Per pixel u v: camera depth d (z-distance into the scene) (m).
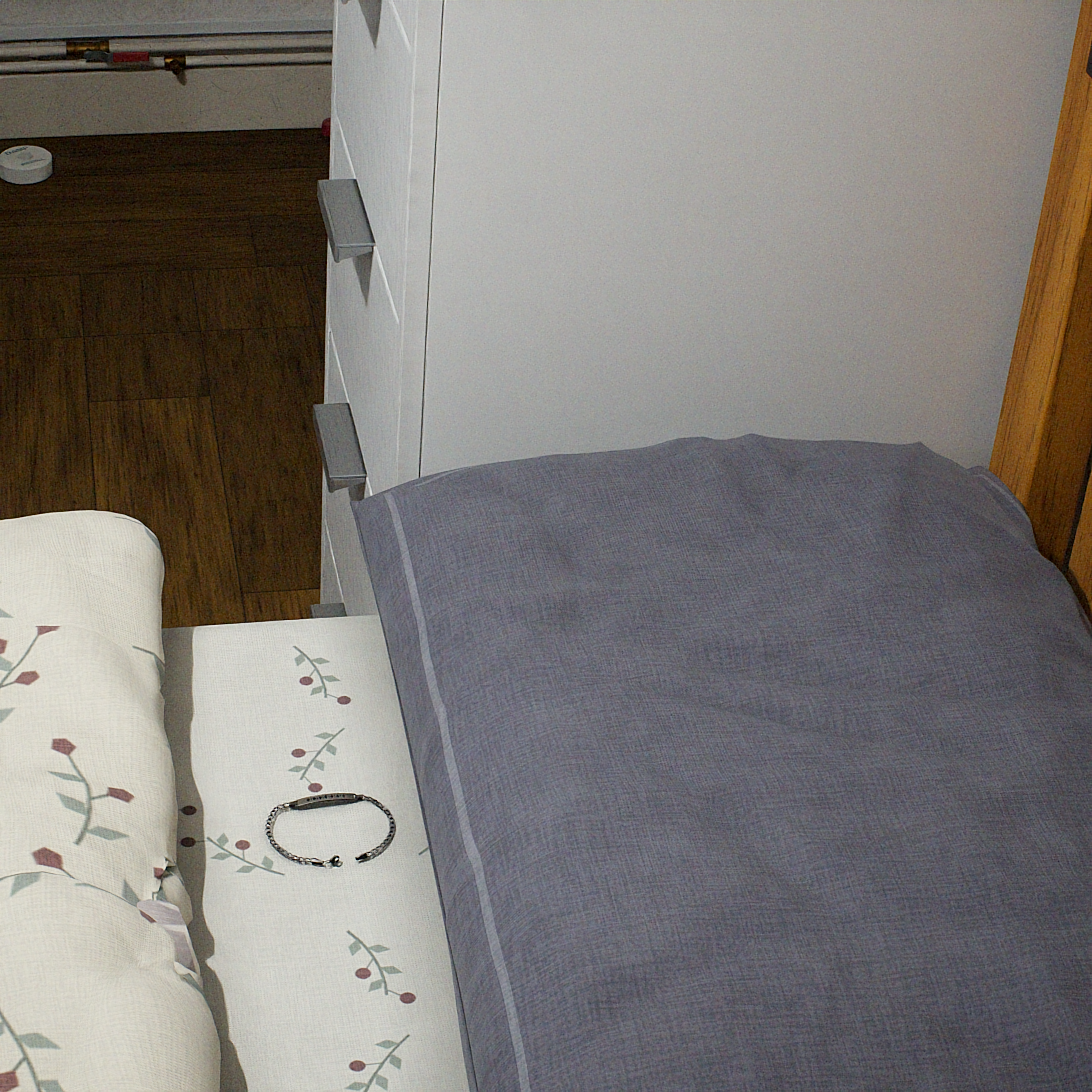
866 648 1.351
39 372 2.879
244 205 3.294
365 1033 1.267
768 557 1.423
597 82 1.517
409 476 1.666
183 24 3.381
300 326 3.018
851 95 1.560
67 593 1.439
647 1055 1.076
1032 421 1.654
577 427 1.671
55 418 2.793
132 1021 1.151
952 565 1.426
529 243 1.576
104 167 3.367
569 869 1.169
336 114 1.909
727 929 1.141
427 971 1.311
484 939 1.171
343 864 1.378
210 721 1.482
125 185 3.323
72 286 3.066
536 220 1.567
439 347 1.609
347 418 1.899
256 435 2.793
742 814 1.215
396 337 1.628
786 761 1.256
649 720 1.280
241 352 2.952
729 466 1.512
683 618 1.374
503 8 1.473
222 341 2.972
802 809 1.221
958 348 1.700
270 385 2.890
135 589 1.471
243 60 3.420
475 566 1.419
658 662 1.331
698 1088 1.064
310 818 1.410
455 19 1.470
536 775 1.241
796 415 1.705
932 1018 1.114
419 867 1.382
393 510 1.514
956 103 1.580
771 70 1.537
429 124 1.509
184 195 3.308
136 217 3.242
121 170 3.362
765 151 1.572
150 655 1.435
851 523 1.460
